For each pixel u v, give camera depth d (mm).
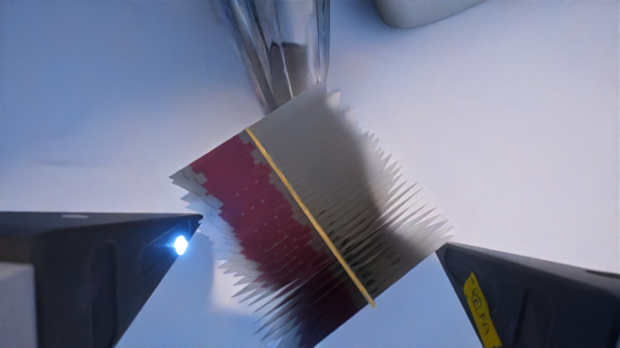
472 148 137
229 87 159
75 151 152
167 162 146
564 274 50
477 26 162
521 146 136
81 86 166
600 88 144
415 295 117
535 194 128
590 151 133
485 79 150
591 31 156
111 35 179
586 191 127
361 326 115
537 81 147
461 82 150
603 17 158
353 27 168
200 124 152
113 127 155
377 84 153
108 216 64
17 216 51
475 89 148
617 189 126
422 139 141
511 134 138
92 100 162
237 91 158
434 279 119
